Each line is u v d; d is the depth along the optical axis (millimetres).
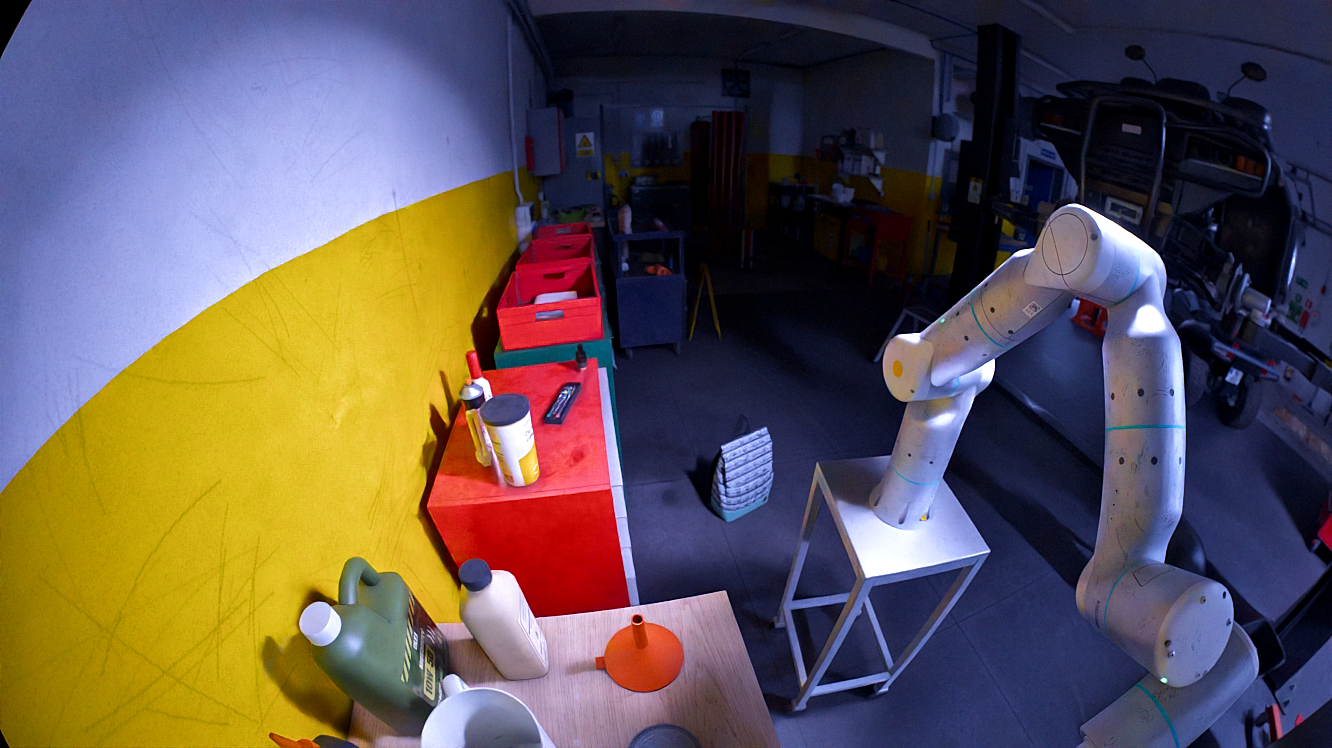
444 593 999
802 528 1196
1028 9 2003
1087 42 2070
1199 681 157
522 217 2820
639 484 2224
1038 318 446
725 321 4049
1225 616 154
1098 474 2085
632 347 3581
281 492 459
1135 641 224
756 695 557
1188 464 2033
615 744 490
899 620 1500
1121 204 1053
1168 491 265
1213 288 4650
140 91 140
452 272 1416
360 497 692
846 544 883
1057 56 2715
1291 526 1165
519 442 918
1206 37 869
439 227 1273
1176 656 173
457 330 1452
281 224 475
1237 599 994
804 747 1110
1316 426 2090
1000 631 1371
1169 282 3158
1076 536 1716
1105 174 1066
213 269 333
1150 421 288
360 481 703
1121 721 200
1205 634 162
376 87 724
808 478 2252
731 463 1861
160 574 207
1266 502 1461
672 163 6926
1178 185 773
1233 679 129
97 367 158
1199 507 1657
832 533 1924
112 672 102
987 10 2334
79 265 124
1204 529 1498
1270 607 838
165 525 232
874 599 1599
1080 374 3283
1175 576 216
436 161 1207
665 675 577
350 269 715
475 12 1432
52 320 98
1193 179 692
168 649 184
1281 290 841
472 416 960
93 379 153
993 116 2416
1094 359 3596
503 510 959
